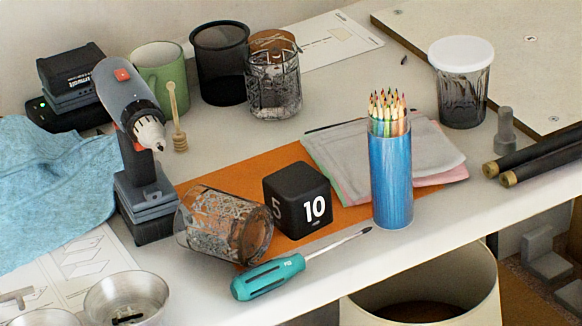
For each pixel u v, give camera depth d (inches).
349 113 65.35
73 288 54.88
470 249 82.51
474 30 70.54
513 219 57.78
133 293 53.44
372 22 73.71
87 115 65.65
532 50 67.90
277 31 71.81
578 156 59.23
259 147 63.38
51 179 60.92
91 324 52.76
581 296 89.12
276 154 62.64
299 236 56.13
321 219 56.54
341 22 74.26
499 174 59.22
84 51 66.10
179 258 56.09
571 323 90.27
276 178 56.32
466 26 71.05
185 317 52.54
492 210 56.93
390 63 69.49
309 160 61.87
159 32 72.14
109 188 59.17
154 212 56.46
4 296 54.34
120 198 57.77
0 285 55.59
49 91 64.81
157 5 71.17
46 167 61.55
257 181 60.74
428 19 72.25
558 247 97.91
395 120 52.81
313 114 65.63
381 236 55.99
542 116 62.09
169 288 54.32
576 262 96.11
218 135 64.77
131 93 52.72
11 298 54.43
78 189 60.84
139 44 71.88
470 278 84.43
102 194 60.49
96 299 52.53
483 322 76.64
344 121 64.72
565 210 98.18
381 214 55.95
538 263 95.15
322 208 56.24
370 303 86.98
